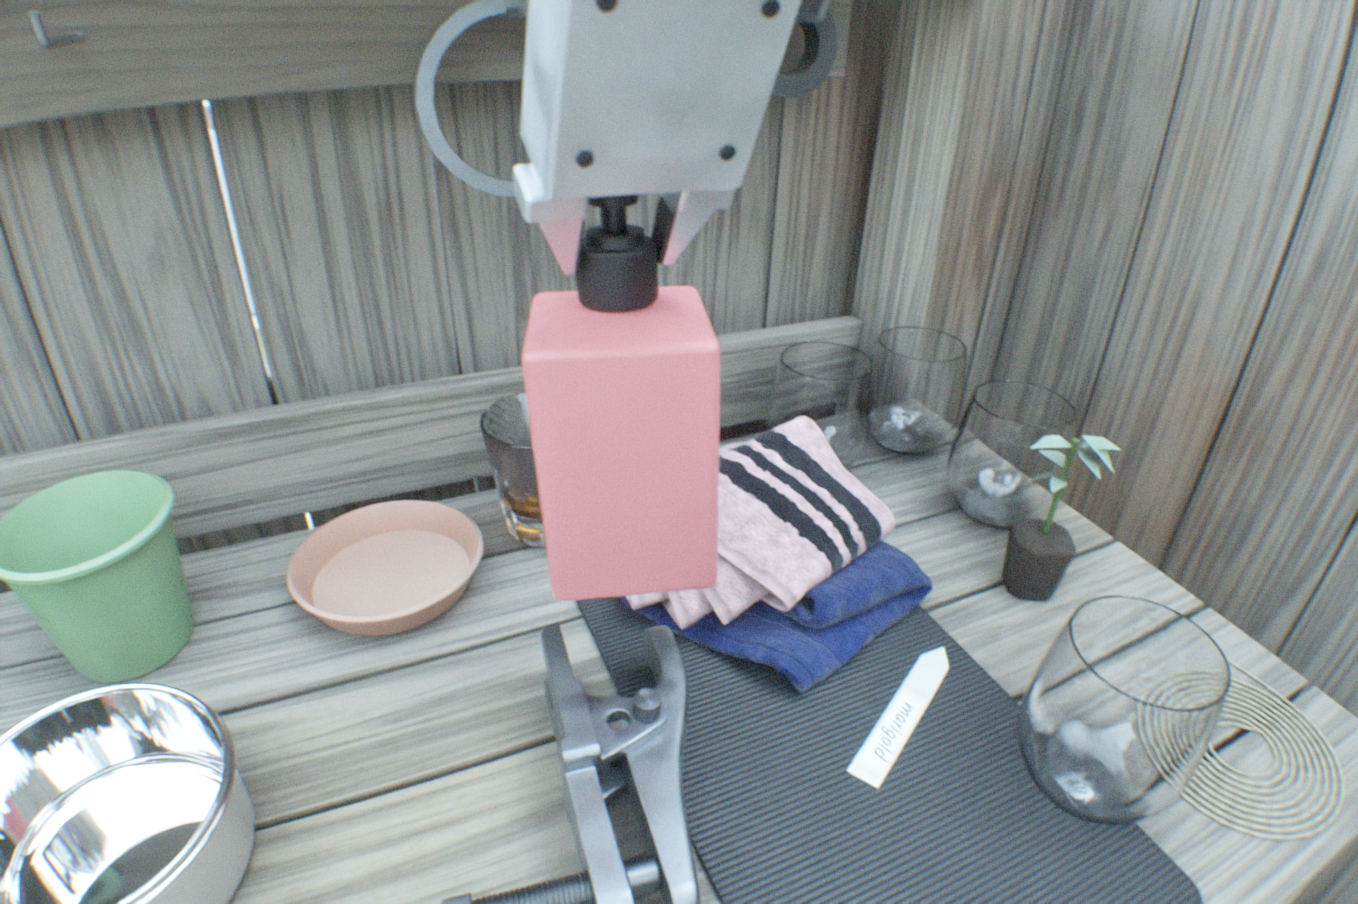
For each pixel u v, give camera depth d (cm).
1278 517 65.1
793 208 71.4
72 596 38.2
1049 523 51.1
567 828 37.2
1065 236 81.0
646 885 32.0
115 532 46.7
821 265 76.0
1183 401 72.0
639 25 21.1
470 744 41.3
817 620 45.6
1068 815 37.8
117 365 53.1
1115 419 79.8
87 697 35.1
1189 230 67.8
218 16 41.2
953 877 35.0
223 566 52.9
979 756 41.1
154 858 33.8
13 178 44.4
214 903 30.9
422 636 48.2
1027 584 52.0
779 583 45.2
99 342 51.8
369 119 52.8
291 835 35.8
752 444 50.7
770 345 70.3
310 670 45.2
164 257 51.2
